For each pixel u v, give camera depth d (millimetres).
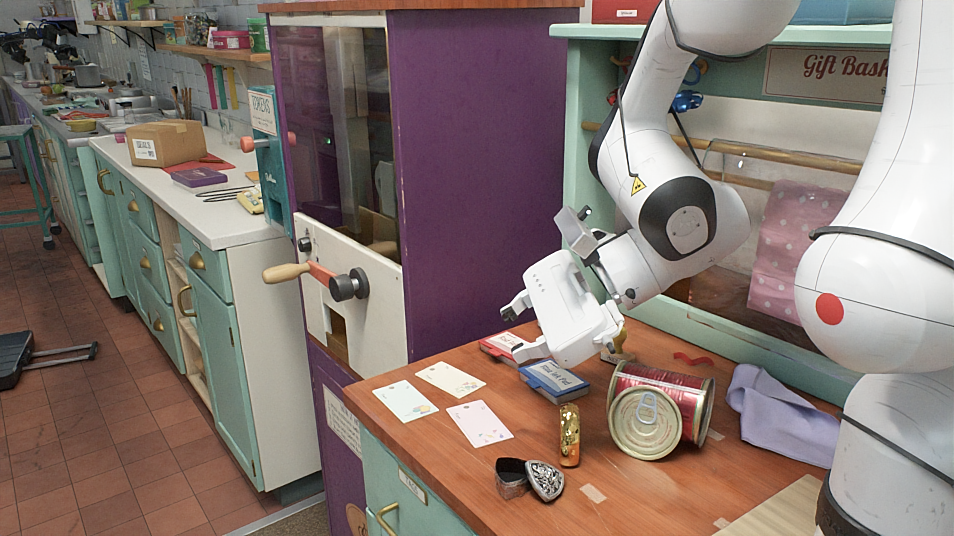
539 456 842
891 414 490
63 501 2117
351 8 1024
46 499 2127
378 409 947
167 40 3091
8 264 4169
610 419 853
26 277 3956
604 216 1192
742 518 718
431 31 1000
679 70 741
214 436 2434
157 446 2382
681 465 821
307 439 2027
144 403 2648
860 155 932
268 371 1886
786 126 1008
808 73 862
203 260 1862
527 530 722
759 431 874
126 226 2921
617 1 934
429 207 1086
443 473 813
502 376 1028
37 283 3864
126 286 3337
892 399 499
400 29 969
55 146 3717
